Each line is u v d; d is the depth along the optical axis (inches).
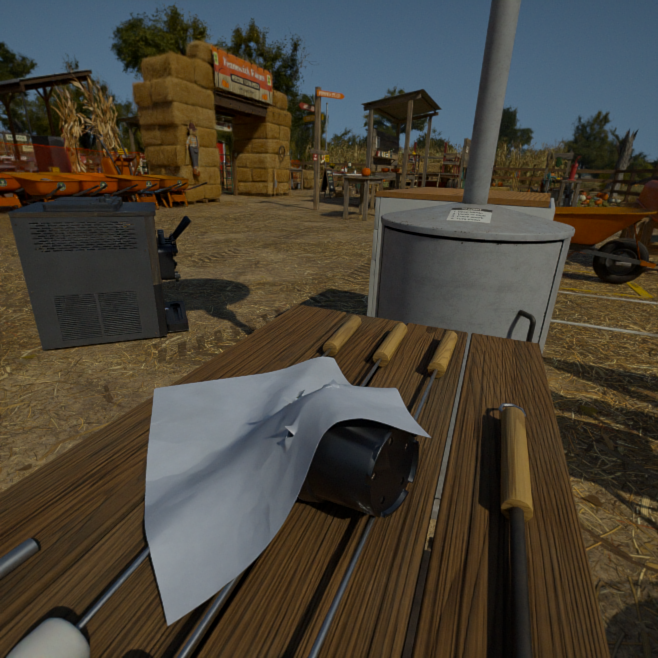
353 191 572.52
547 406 17.58
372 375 20.57
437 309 35.34
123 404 60.15
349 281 130.55
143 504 11.84
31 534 10.78
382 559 10.43
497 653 8.44
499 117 35.85
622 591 35.26
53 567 9.92
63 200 77.33
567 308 110.90
